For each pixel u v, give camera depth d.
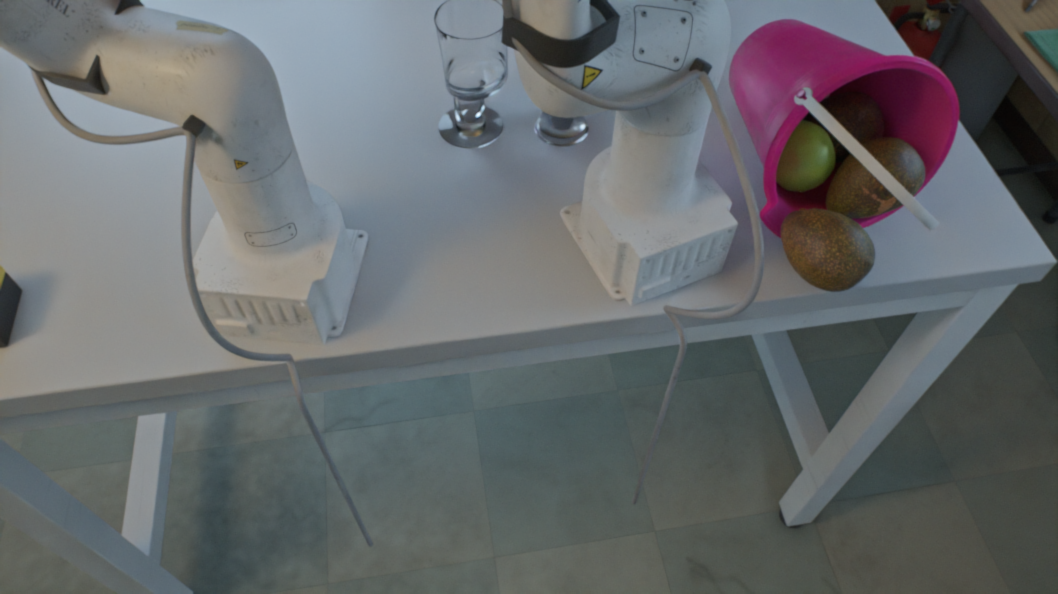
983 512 1.484
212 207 0.837
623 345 0.816
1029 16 1.205
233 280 0.686
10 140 0.897
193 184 0.856
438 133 0.903
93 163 0.875
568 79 0.551
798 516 1.408
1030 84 1.144
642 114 0.644
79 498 1.496
